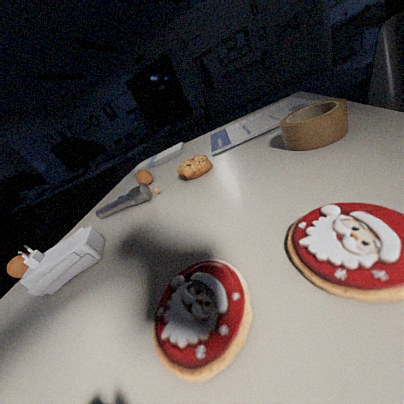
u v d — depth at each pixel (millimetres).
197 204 335
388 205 173
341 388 100
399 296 115
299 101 538
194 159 453
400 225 139
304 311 135
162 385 137
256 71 4858
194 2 4413
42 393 173
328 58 4191
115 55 4950
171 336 147
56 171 5026
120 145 2282
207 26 4794
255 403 109
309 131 297
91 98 6128
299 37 4705
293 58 4949
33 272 291
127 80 5710
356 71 3233
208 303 157
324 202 209
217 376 127
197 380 126
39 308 289
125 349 172
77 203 2782
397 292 115
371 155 238
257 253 193
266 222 224
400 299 115
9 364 221
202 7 4607
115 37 4059
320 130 291
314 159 287
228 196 310
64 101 6267
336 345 114
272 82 5300
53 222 1859
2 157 4468
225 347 129
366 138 272
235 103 5334
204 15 4684
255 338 135
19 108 4993
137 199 440
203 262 200
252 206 260
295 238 175
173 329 150
